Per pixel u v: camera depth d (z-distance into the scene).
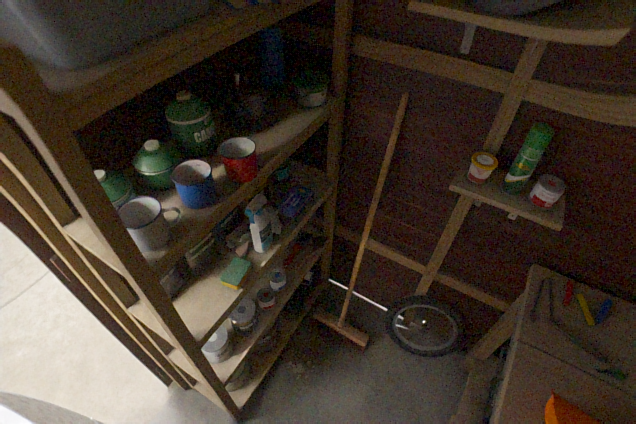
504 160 1.035
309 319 1.930
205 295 1.050
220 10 0.612
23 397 1.029
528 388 0.889
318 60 1.157
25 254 2.228
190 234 0.730
